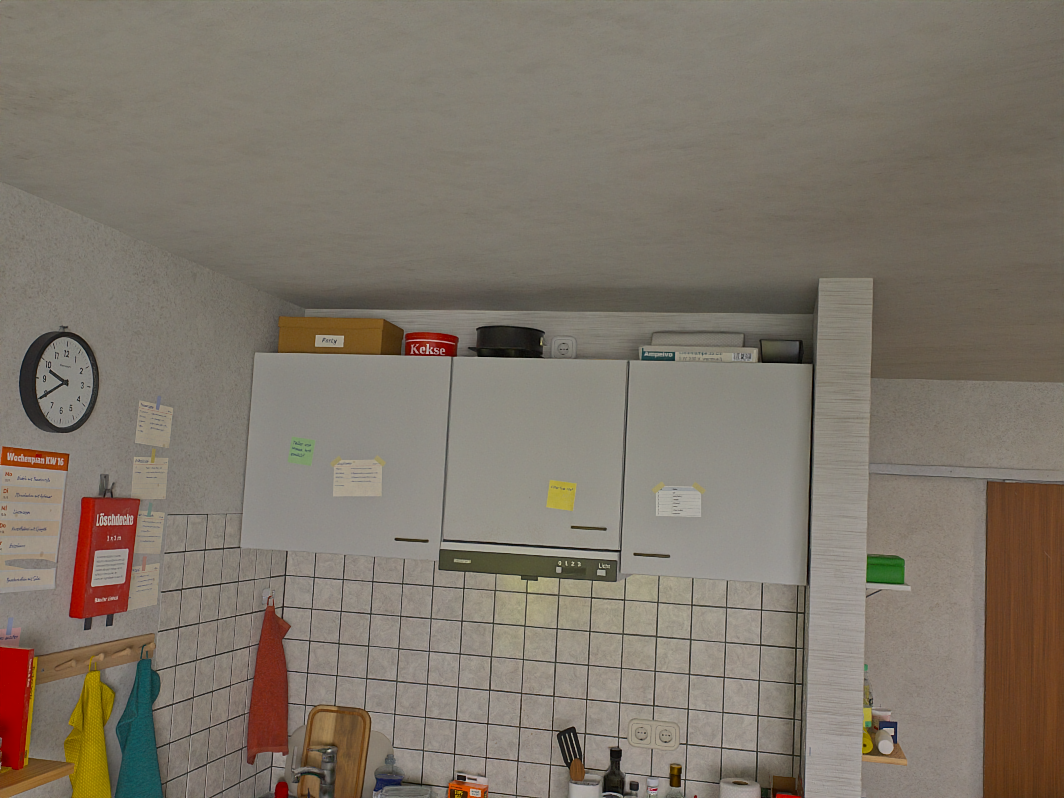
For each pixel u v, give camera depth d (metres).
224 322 2.977
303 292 3.177
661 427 2.845
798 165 1.767
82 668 2.389
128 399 2.552
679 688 3.080
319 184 2.024
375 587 3.319
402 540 2.956
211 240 2.547
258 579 3.220
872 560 3.283
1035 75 1.363
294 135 1.746
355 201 2.131
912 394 4.475
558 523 2.883
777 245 2.313
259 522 3.082
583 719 3.134
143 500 2.624
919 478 4.436
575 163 1.817
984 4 1.182
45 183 2.117
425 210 2.173
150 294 2.627
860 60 1.344
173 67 1.483
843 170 1.781
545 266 2.645
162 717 2.736
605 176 1.881
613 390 2.884
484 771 3.186
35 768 1.975
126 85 1.561
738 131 1.621
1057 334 3.235
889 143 1.640
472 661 3.227
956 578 4.366
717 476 2.799
